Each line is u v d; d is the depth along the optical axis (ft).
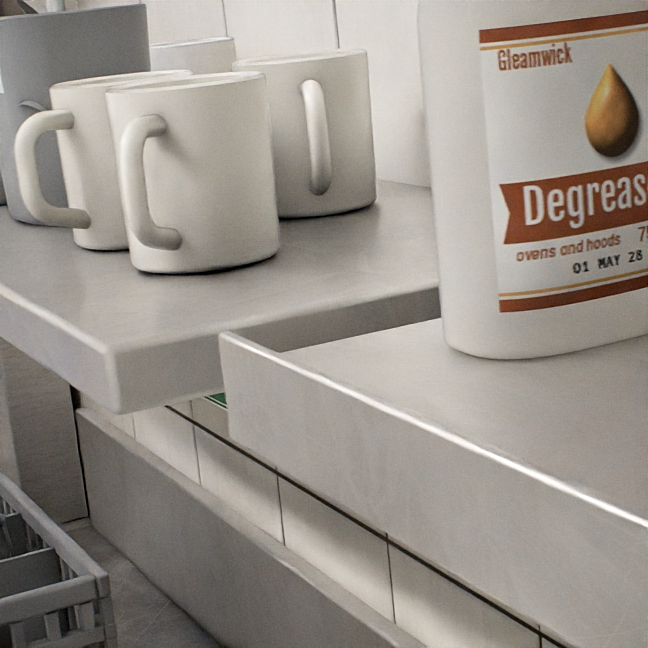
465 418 1.451
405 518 1.388
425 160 3.058
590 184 1.608
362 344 1.785
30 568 4.447
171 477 4.870
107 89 2.545
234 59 3.585
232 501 4.543
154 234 2.225
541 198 1.591
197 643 4.750
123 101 2.294
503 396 1.511
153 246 2.246
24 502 4.778
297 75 2.697
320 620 3.892
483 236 1.608
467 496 1.270
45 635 4.504
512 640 3.113
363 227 2.617
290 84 2.703
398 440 1.370
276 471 4.176
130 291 2.258
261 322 2.002
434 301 2.118
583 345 1.643
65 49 2.913
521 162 1.579
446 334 1.704
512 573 1.225
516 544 1.209
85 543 5.735
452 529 1.306
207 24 3.990
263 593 4.251
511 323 1.622
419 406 1.507
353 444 1.463
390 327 2.092
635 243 1.649
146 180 2.308
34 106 2.915
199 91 2.258
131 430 5.396
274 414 1.638
